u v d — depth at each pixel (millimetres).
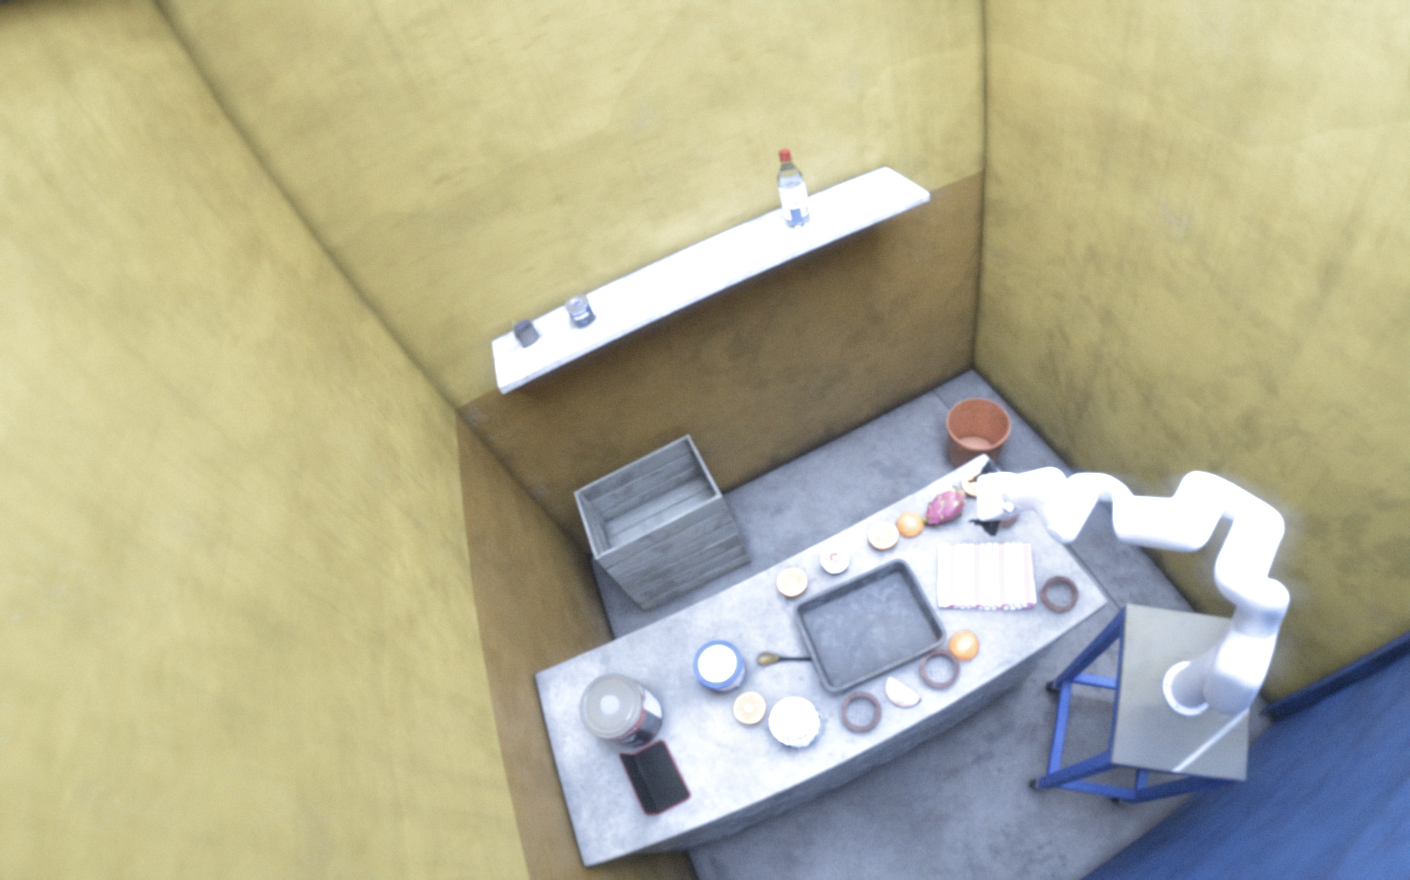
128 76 681
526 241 1562
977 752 1733
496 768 1037
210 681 526
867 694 1191
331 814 591
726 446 2480
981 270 2308
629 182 1558
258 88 1017
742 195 1713
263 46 963
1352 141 714
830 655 1294
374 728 773
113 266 593
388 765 754
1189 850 971
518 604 1603
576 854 1114
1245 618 721
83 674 366
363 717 763
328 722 686
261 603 676
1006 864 1470
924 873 1529
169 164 773
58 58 509
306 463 933
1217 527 1534
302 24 973
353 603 889
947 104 1720
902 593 1342
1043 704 1764
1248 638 727
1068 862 1410
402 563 1112
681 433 2325
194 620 546
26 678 303
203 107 920
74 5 541
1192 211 1202
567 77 1302
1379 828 429
